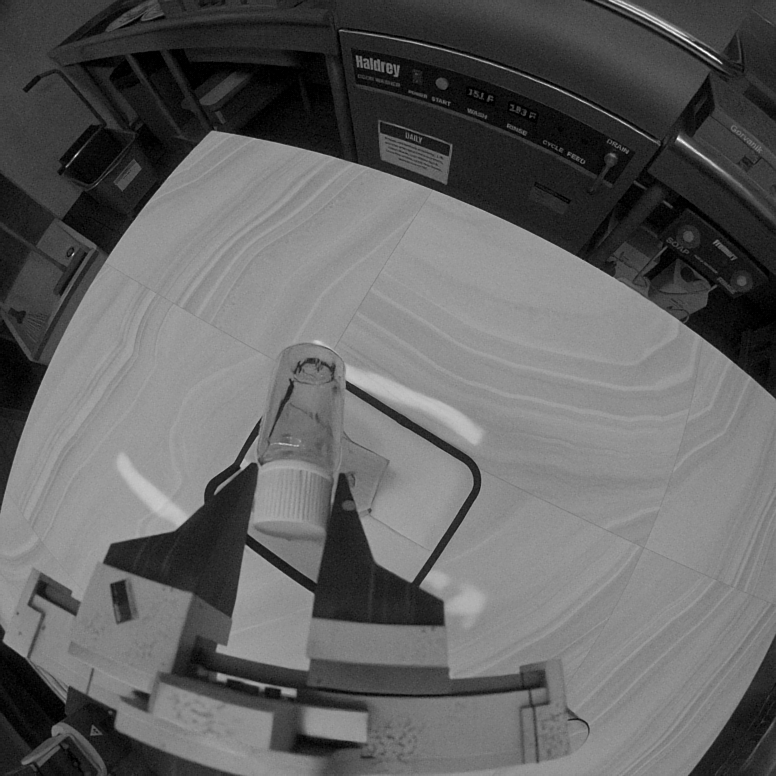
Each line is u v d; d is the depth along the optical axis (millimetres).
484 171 706
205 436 358
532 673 80
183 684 53
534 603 308
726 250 484
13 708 546
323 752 51
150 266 410
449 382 361
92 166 1159
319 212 413
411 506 325
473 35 407
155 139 1584
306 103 1454
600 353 362
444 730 65
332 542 104
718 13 159
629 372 356
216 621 92
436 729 65
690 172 395
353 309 382
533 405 353
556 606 306
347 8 433
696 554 304
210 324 386
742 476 319
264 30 519
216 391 368
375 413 347
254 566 327
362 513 307
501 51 414
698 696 251
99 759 171
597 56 335
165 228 423
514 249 392
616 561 312
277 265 398
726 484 319
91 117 1121
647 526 318
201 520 104
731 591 285
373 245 398
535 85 443
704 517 313
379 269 391
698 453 331
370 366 368
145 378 375
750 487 314
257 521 110
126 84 970
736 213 387
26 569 320
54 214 1254
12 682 754
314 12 438
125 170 1180
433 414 355
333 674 75
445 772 55
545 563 317
